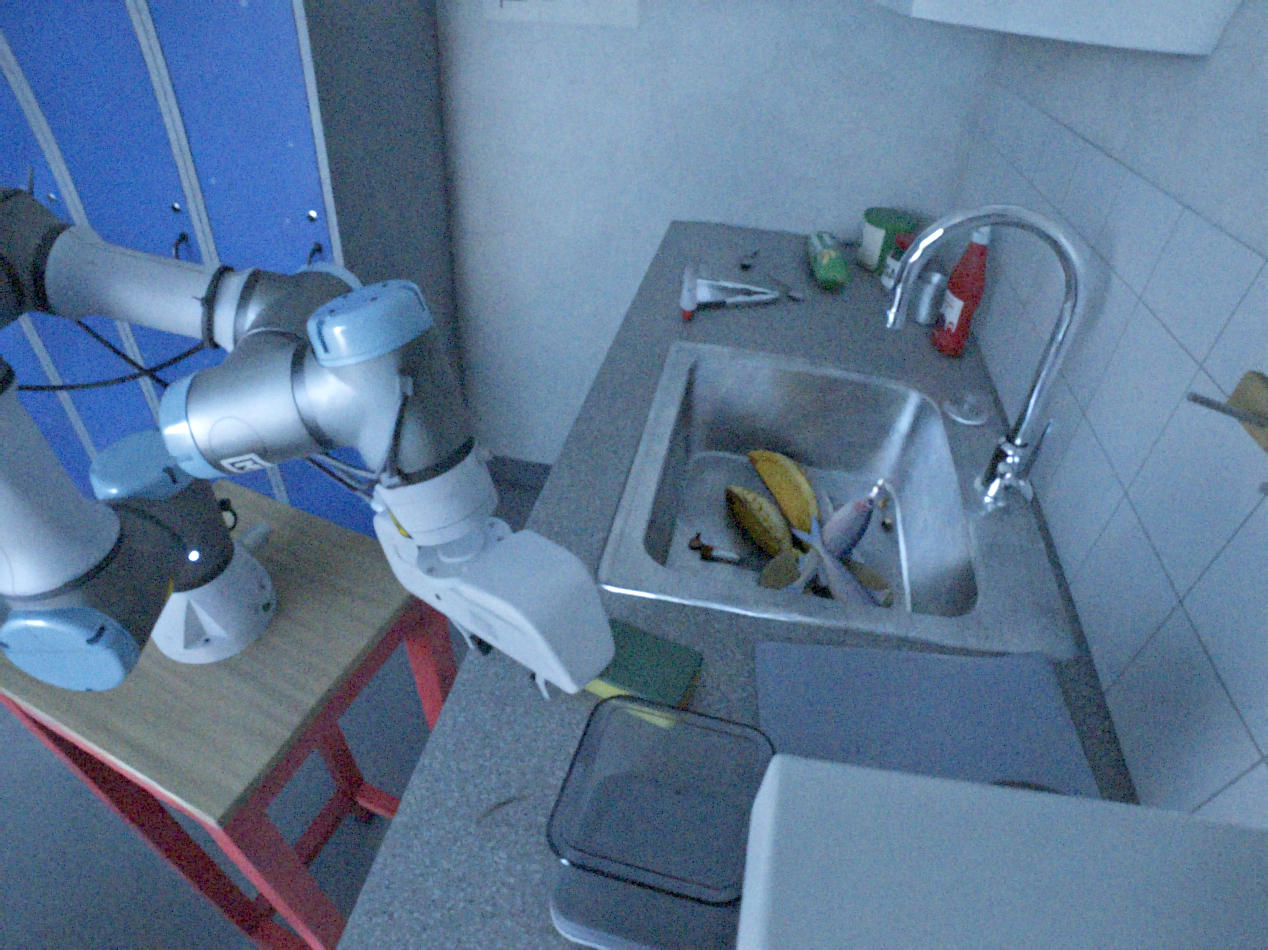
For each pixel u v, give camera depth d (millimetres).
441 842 511
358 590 725
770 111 1444
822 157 1482
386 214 1423
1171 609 563
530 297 1838
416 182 1520
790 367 1089
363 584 732
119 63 1123
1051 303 913
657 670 612
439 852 505
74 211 1334
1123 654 623
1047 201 960
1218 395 544
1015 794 133
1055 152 947
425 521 393
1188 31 615
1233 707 473
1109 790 563
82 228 415
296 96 1111
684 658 623
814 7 1299
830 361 1118
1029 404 785
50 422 1775
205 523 591
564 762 573
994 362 1113
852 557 943
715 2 1328
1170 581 572
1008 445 821
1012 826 128
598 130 1538
